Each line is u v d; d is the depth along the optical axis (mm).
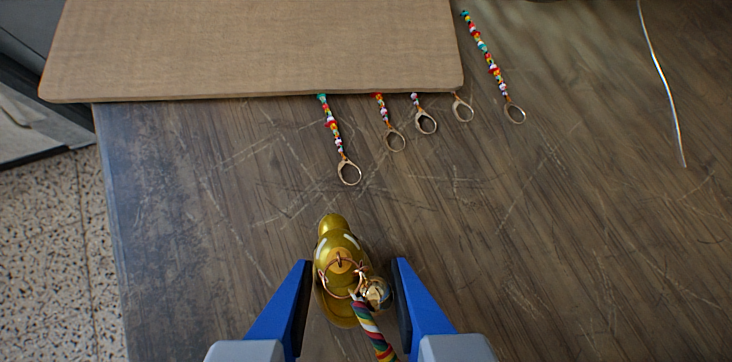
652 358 122
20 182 1023
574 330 124
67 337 877
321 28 161
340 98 156
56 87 145
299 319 79
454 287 127
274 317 74
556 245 136
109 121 145
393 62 156
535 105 161
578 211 142
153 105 149
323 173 141
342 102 155
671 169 152
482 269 130
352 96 157
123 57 151
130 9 161
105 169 137
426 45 161
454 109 154
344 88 150
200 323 118
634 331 125
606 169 150
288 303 80
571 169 149
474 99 160
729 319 129
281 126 149
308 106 153
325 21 163
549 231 138
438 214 138
